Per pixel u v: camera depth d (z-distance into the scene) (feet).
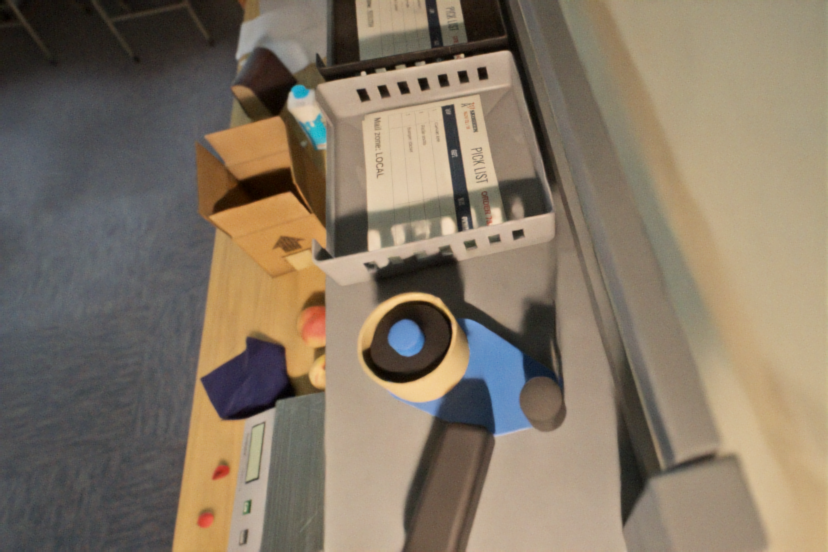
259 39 5.009
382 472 1.397
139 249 7.417
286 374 3.298
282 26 5.116
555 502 1.355
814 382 0.599
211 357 3.403
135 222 7.657
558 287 1.674
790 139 0.538
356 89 2.094
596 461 1.405
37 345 6.696
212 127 8.618
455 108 2.051
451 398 1.468
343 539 1.318
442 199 1.824
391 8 2.374
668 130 0.911
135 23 10.035
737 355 0.822
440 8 2.369
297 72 4.802
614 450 1.418
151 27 9.970
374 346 1.401
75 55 9.572
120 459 5.971
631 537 1.088
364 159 1.943
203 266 7.260
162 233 7.552
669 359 0.713
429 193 1.839
